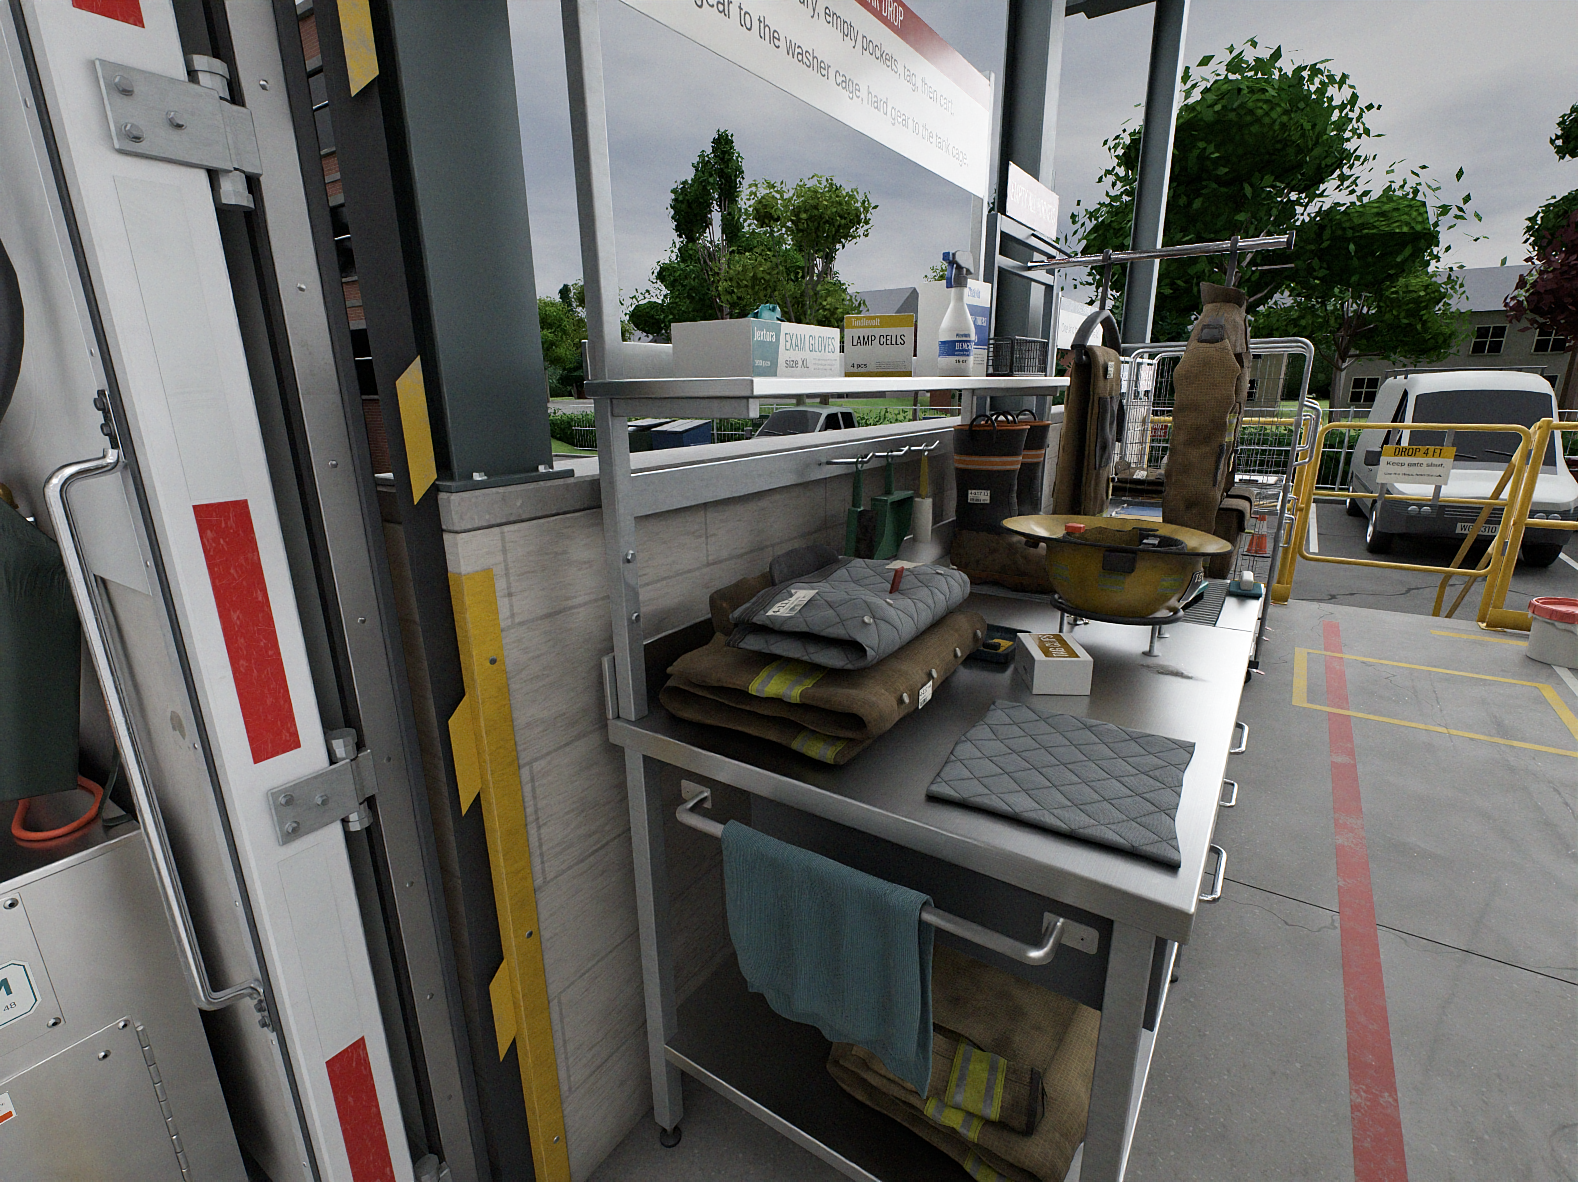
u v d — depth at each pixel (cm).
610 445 99.8
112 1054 93.4
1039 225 229.3
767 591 107.5
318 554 86.2
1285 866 209.2
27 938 85.1
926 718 110.9
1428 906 192.6
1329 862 210.6
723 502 132.9
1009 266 214.1
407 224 96.7
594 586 110.5
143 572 79.8
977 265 195.9
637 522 115.9
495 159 90.5
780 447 149.6
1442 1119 137.4
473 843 103.3
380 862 98.0
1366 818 231.3
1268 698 318.9
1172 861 76.1
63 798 100.0
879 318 128.5
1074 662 116.8
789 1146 134.2
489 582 95.1
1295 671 347.6
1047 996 121.7
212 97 69.5
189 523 73.4
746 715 106.8
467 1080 114.9
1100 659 133.4
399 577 101.2
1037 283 244.8
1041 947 74.1
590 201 91.6
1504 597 396.5
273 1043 95.1
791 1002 92.9
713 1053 125.3
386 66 91.8
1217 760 97.5
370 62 77.1
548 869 111.2
